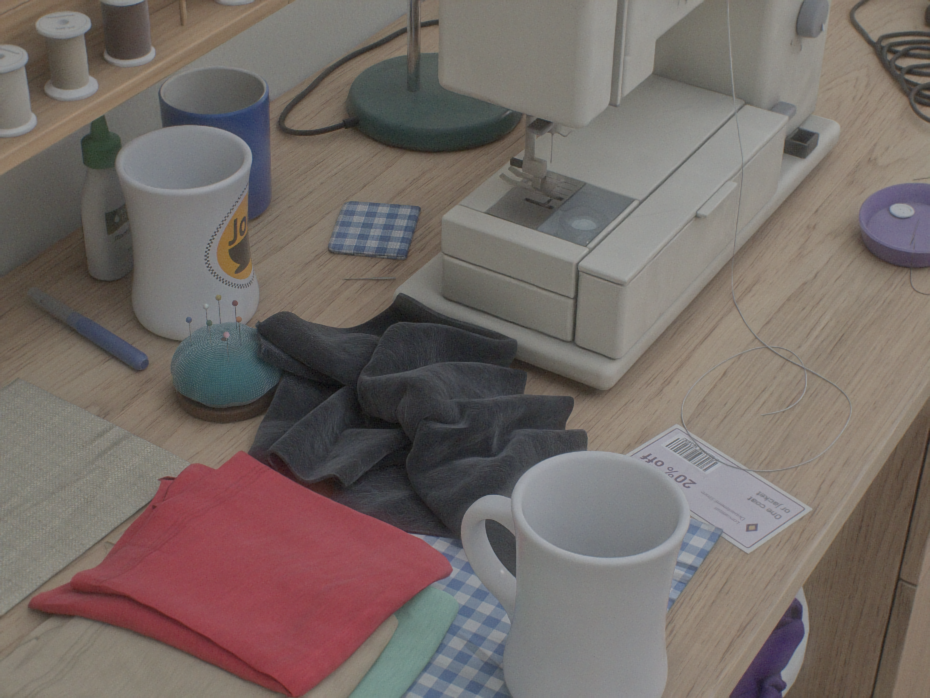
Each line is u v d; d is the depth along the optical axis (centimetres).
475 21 104.6
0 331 119.2
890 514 151.9
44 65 108.2
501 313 115.7
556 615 86.5
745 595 99.7
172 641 92.0
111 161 119.7
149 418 111.8
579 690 88.5
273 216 131.9
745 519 104.9
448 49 106.8
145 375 115.5
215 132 117.8
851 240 130.6
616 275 109.1
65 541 101.7
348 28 157.5
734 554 102.4
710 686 93.9
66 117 104.0
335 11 154.8
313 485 106.8
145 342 118.5
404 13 165.1
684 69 129.7
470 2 104.1
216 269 116.0
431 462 105.3
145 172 117.7
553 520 91.2
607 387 113.0
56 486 105.6
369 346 112.2
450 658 95.1
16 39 105.3
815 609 162.1
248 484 103.5
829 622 162.0
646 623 87.3
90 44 111.2
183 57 111.7
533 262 112.0
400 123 139.8
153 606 92.7
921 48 155.7
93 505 104.3
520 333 115.1
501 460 103.8
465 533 92.3
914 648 164.8
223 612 93.1
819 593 160.9
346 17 156.6
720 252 123.9
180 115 125.1
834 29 159.9
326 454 107.5
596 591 84.7
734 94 128.5
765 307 123.2
